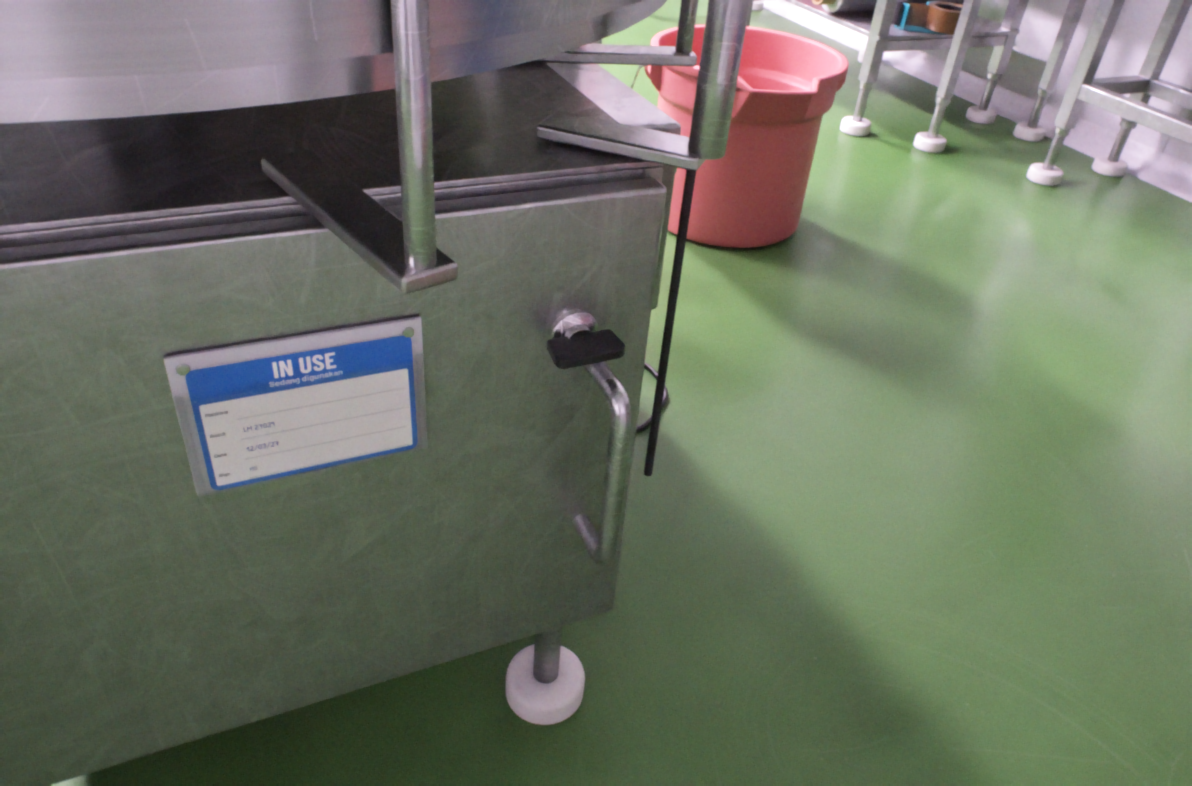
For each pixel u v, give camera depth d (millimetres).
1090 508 1034
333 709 743
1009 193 1830
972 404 1190
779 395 1171
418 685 769
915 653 841
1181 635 887
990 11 2303
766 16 2979
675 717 764
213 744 709
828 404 1163
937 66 2488
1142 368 1302
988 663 839
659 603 865
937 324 1359
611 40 2571
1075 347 1336
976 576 930
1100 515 1026
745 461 1054
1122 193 1881
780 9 3044
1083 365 1295
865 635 854
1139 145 2004
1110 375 1279
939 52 2479
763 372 1213
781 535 956
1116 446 1138
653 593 875
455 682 774
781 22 2924
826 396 1178
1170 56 1909
